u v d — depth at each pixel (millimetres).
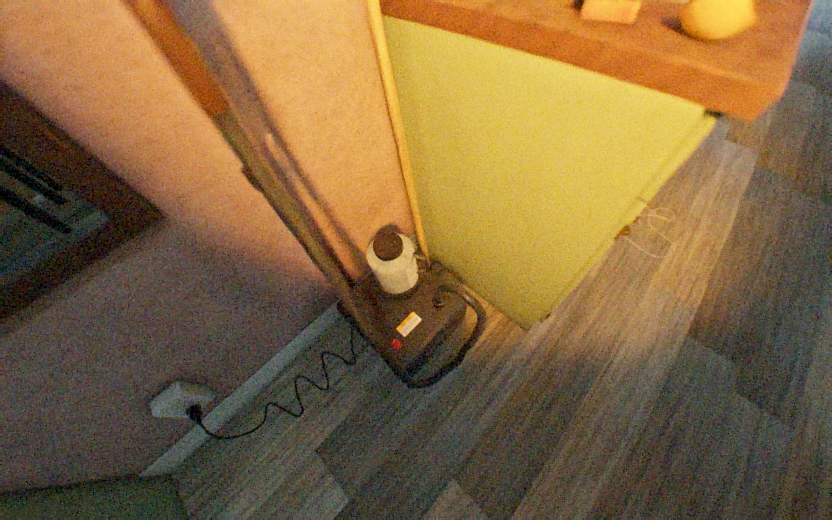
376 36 518
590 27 352
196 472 853
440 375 882
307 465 850
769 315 993
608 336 1003
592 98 384
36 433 494
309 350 1053
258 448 883
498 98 490
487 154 597
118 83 346
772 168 1401
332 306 1022
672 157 377
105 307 476
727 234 1200
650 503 740
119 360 546
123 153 388
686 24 309
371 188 833
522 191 595
